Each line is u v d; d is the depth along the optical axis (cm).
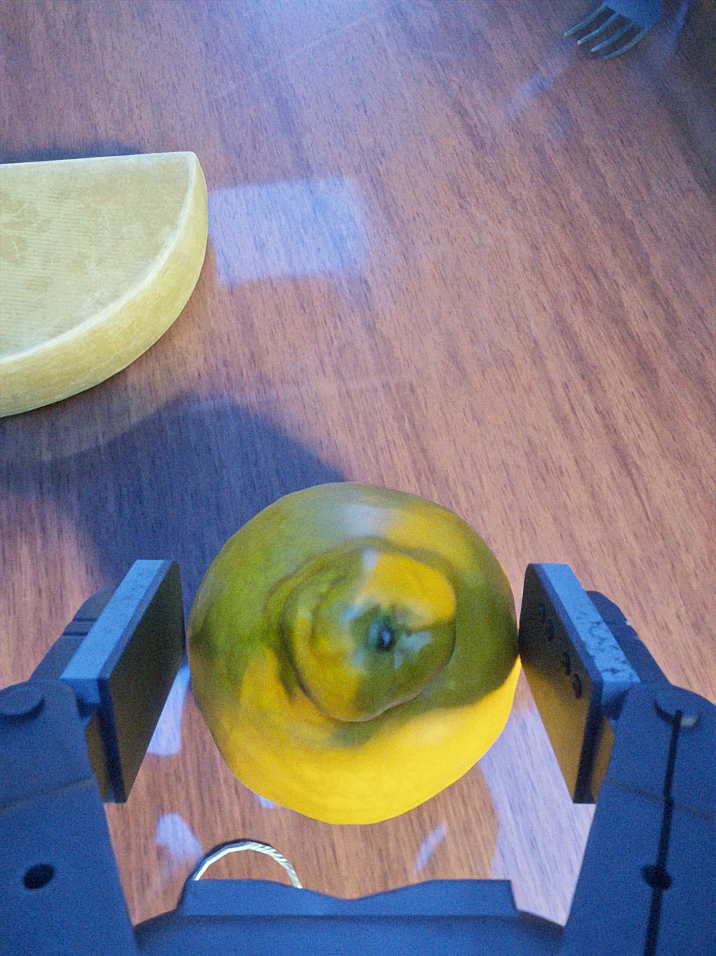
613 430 21.1
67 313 17.7
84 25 26.5
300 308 21.9
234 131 24.9
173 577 12.2
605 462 20.6
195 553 18.2
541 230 24.3
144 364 20.5
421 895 6.3
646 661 10.2
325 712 10.2
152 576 11.6
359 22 28.2
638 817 6.3
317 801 11.8
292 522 12.5
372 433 20.2
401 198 24.3
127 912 5.3
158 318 19.6
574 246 24.1
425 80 27.1
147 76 25.7
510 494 19.8
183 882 15.1
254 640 11.2
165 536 18.3
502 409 21.0
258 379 20.6
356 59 27.2
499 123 26.4
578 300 23.1
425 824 16.0
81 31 26.4
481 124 26.3
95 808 6.3
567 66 28.3
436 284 22.8
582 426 21.0
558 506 19.8
